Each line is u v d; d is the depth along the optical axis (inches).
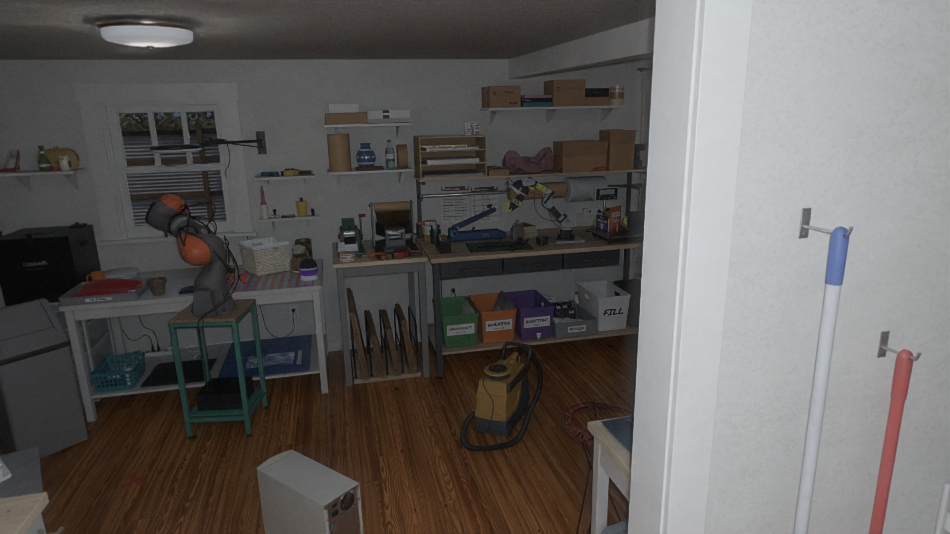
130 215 167.82
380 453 132.07
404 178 181.14
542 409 149.97
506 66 179.94
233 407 140.43
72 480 124.45
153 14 87.65
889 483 48.31
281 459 104.84
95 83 156.38
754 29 38.65
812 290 44.94
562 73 184.43
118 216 165.47
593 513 87.21
